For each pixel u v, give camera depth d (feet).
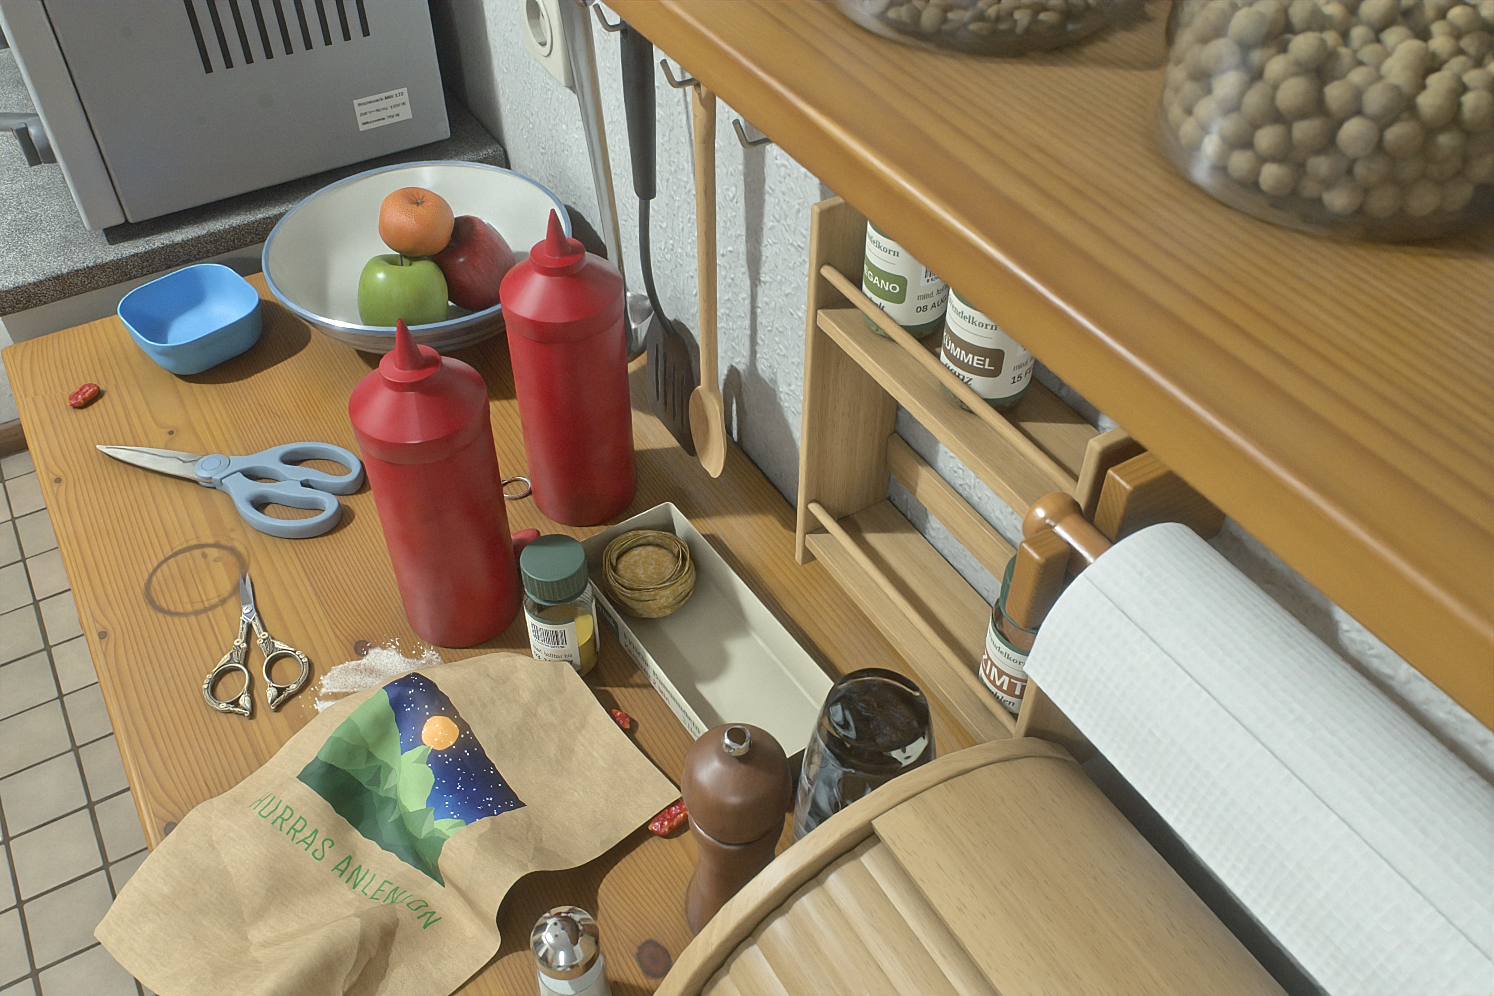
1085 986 1.673
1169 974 1.711
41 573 6.766
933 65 1.198
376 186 3.730
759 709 2.680
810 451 2.457
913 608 2.356
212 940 2.313
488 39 3.868
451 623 2.739
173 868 2.372
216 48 3.499
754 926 1.864
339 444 3.272
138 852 5.602
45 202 3.846
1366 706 1.351
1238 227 1.002
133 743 2.623
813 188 2.510
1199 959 1.759
